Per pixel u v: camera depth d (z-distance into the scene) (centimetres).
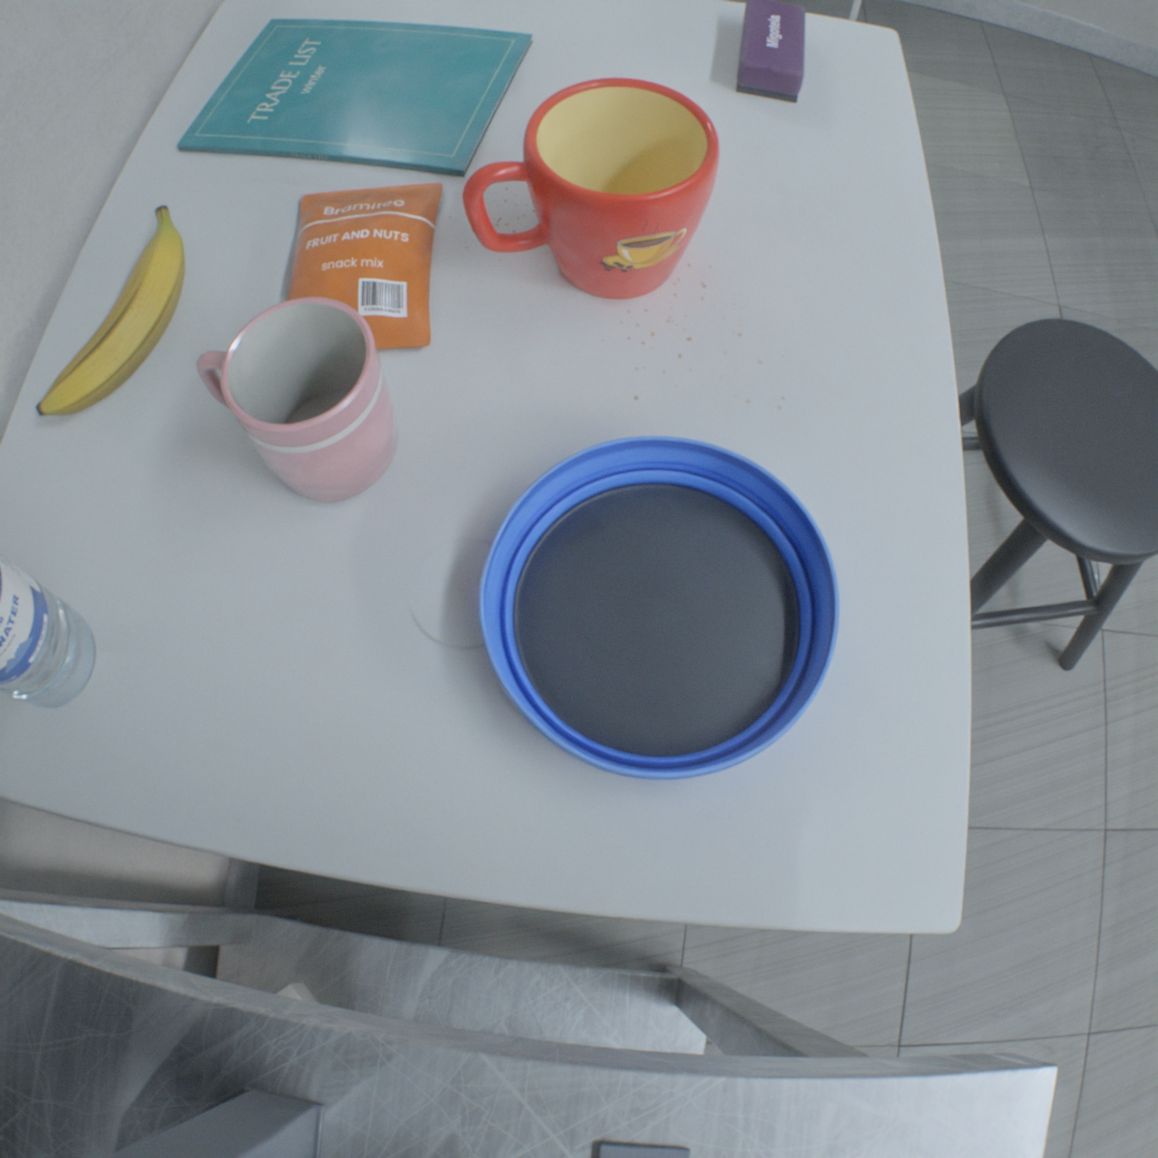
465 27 65.9
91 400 53.2
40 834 63.9
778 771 46.7
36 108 50.5
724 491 50.9
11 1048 26.7
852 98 64.1
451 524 51.4
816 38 67.0
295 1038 27.6
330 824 45.7
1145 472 85.6
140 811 45.7
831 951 111.4
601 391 54.3
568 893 44.6
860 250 58.4
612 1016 90.9
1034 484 84.7
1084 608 107.3
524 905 44.5
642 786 46.5
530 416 53.7
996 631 126.2
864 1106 26.7
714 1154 26.3
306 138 61.3
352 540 51.1
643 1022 90.6
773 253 58.1
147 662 48.6
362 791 46.3
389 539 51.1
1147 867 113.3
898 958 110.8
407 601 49.9
